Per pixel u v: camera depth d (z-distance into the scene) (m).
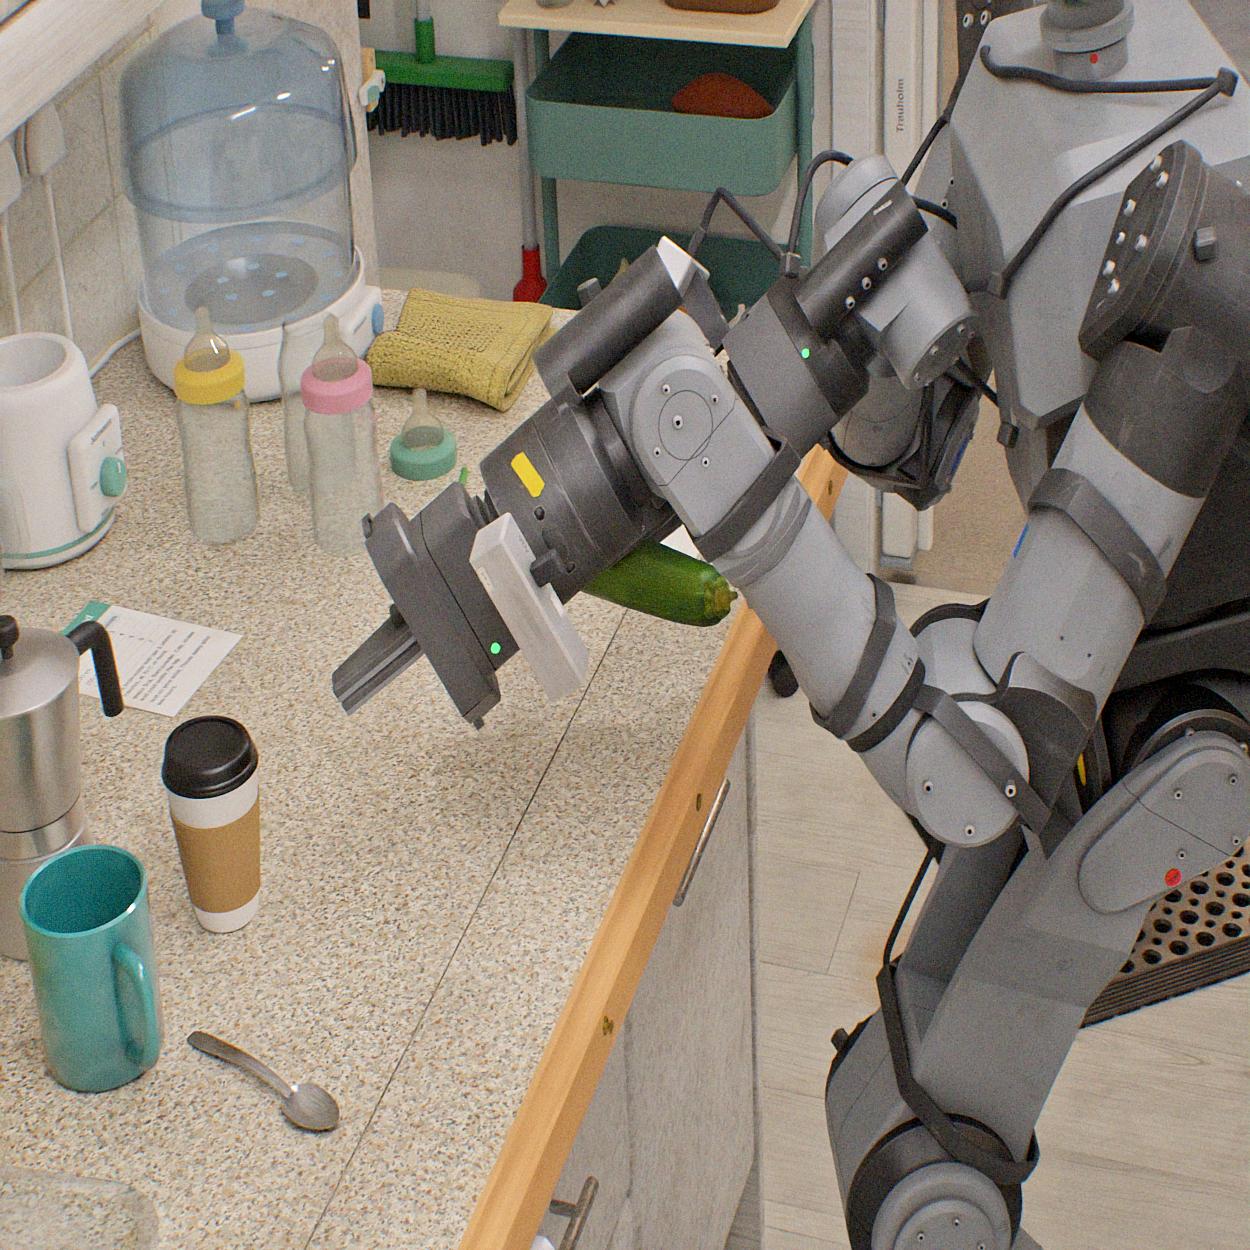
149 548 2.062
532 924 1.651
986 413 4.242
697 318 1.709
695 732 1.817
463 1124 1.506
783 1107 2.951
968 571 3.853
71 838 1.644
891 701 1.536
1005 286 1.587
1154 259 1.422
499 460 1.496
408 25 3.718
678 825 1.744
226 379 2.006
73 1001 1.516
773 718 3.575
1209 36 1.633
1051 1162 2.854
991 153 1.647
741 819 2.456
